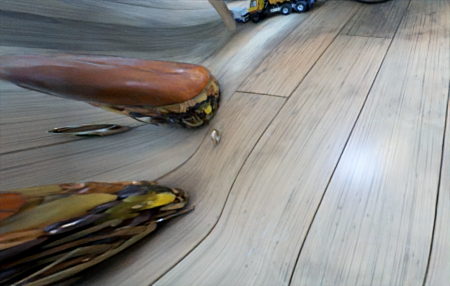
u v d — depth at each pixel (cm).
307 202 25.4
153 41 56.9
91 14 61.3
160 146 31.6
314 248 22.1
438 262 20.8
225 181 27.2
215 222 23.2
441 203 24.7
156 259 21.7
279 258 21.2
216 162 29.2
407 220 23.6
